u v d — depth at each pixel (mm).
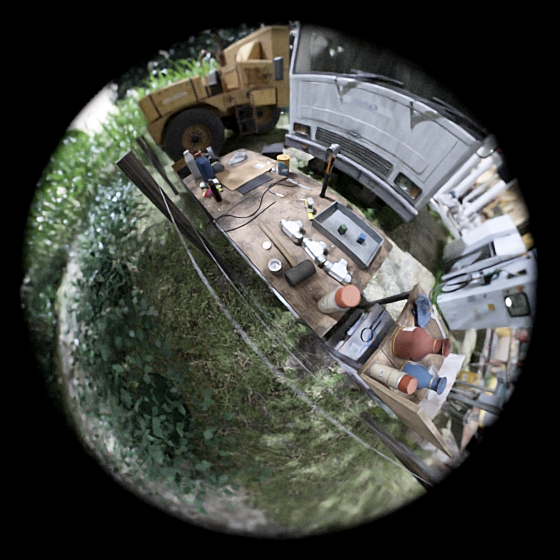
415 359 307
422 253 1464
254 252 562
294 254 554
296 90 694
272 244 569
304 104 837
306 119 1029
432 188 632
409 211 991
